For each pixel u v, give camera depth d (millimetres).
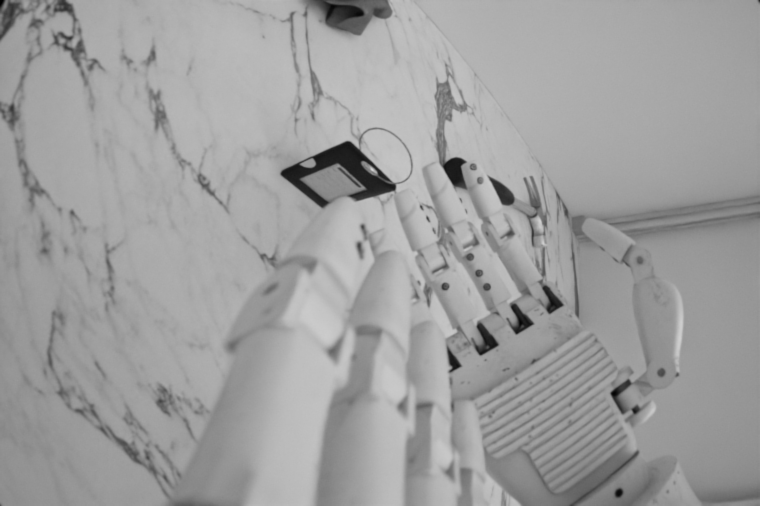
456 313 187
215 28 266
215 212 262
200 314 245
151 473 197
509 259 196
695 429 610
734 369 595
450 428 93
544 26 490
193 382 234
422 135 467
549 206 820
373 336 76
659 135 613
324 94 352
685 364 691
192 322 240
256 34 297
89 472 165
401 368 75
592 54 508
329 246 68
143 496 188
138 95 219
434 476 64
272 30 310
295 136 323
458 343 181
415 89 470
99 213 198
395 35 454
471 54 581
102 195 200
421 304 188
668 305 140
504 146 662
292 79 325
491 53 569
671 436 645
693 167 652
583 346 160
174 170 240
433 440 70
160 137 232
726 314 655
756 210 631
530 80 601
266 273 289
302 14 339
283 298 52
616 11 418
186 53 247
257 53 297
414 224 194
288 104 319
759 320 584
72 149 183
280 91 314
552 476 132
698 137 573
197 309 244
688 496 97
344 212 81
